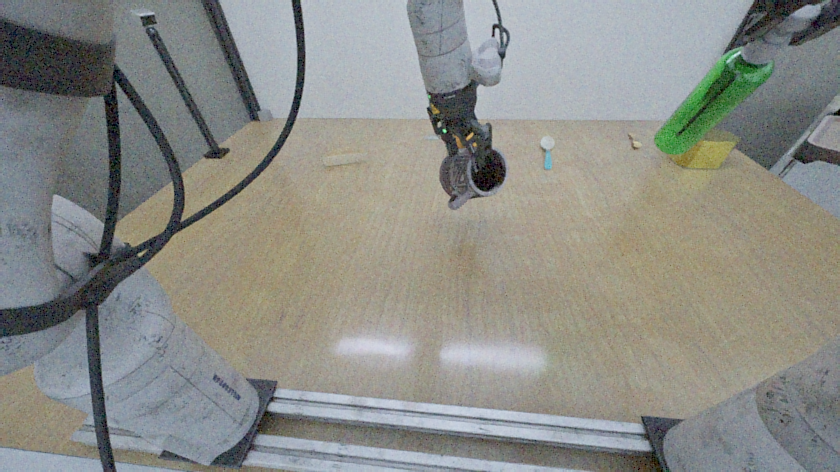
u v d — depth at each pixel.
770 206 0.724
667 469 0.331
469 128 0.469
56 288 0.162
